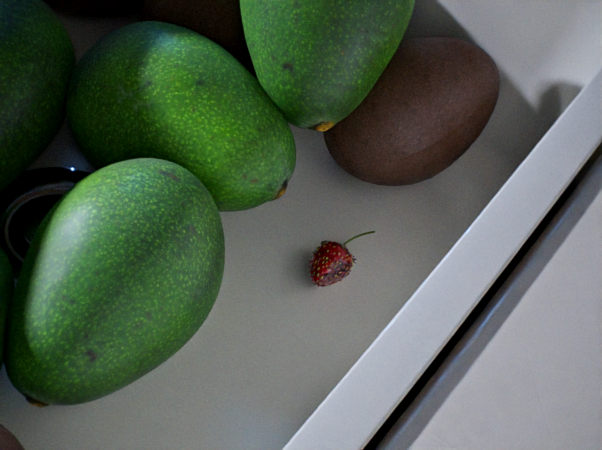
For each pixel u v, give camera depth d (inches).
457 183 21.43
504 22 20.87
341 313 19.32
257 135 18.29
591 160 16.85
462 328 14.20
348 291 19.61
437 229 20.70
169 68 18.40
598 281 12.76
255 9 18.62
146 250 16.35
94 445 17.24
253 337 18.80
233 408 17.96
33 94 18.63
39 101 18.74
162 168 17.21
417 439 11.25
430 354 11.68
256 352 18.64
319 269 19.10
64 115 19.55
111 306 16.12
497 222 12.86
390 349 11.65
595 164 13.92
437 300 12.10
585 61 20.11
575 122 14.00
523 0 20.45
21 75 18.48
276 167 18.41
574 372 11.97
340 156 20.24
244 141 18.21
